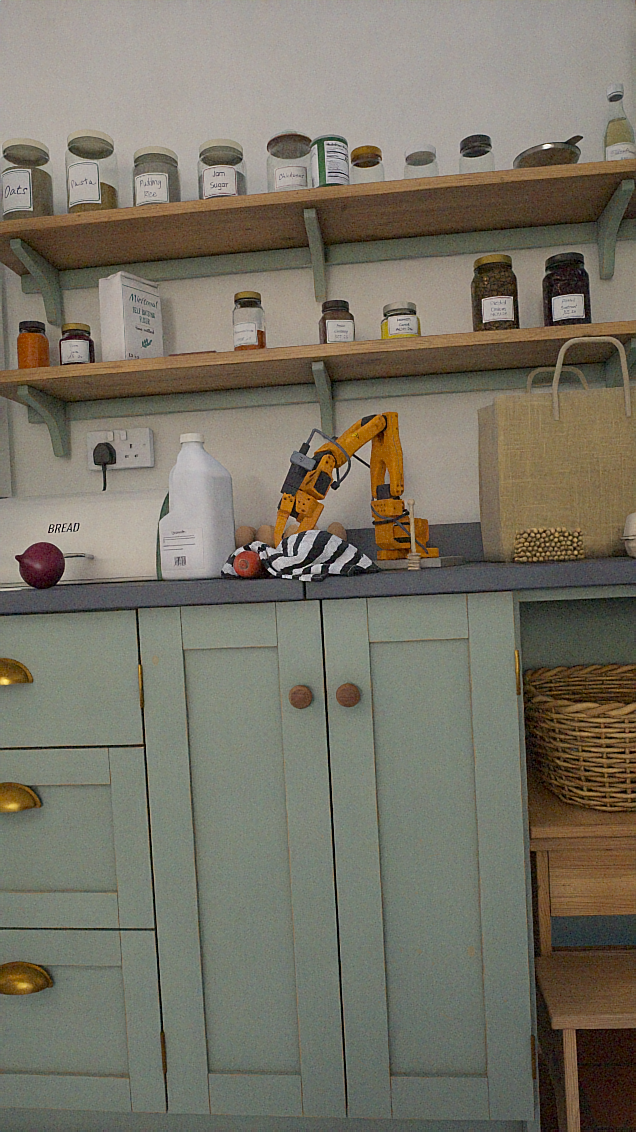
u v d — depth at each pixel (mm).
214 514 1275
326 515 1731
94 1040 1188
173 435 1763
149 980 1169
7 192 1606
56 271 1746
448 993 1132
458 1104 1126
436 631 1116
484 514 1537
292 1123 1222
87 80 1767
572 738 1186
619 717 1141
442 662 1123
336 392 1702
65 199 1778
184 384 1657
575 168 1434
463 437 1698
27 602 1153
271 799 1153
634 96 1646
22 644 1179
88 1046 1190
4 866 1197
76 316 1780
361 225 1608
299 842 1142
